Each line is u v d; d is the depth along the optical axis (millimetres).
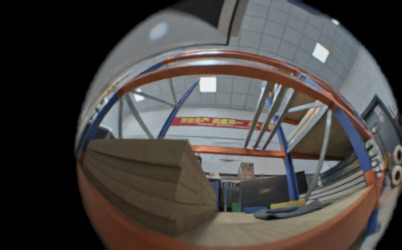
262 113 4188
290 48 1681
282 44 1621
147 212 63
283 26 998
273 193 1222
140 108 3190
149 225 56
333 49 971
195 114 3599
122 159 79
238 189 2465
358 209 62
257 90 3275
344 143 635
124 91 188
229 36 207
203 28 51
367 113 1297
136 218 54
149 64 1612
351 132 227
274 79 272
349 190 287
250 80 2928
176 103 842
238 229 126
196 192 147
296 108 635
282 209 259
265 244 61
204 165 2662
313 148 728
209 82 2926
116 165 71
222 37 151
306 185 1076
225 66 237
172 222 66
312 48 1395
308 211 182
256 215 245
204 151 683
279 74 253
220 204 2215
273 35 1392
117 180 62
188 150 113
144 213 61
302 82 276
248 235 94
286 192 1155
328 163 3435
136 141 94
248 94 3441
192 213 123
